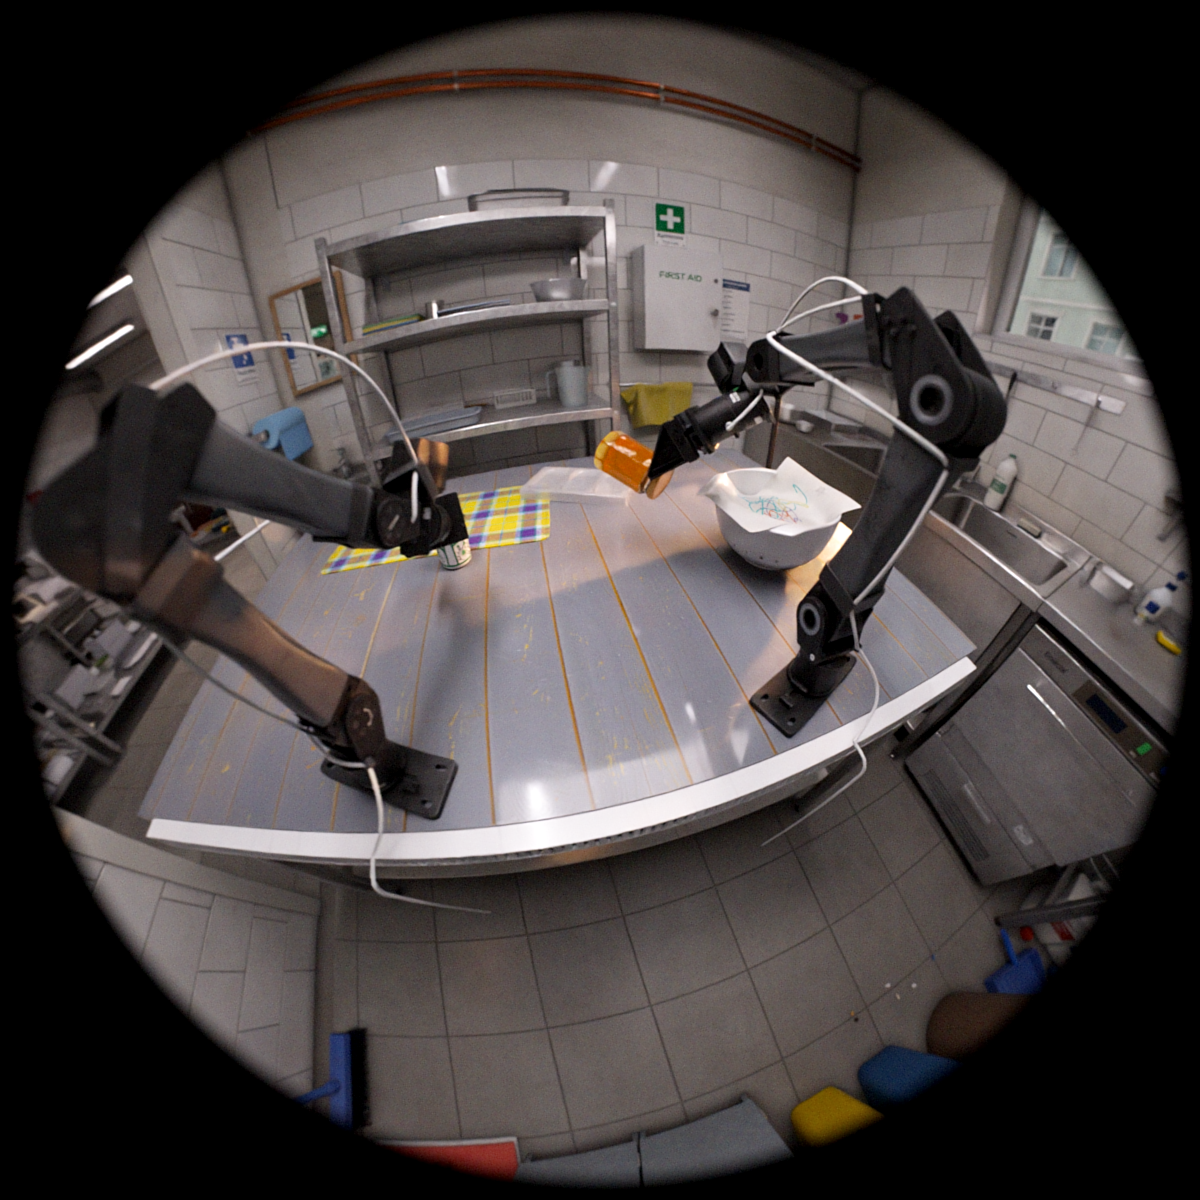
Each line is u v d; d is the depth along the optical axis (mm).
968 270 646
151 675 1428
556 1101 389
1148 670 279
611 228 721
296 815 294
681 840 1002
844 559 313
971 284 664
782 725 383
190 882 364
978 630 709
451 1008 568
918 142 495
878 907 697
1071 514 613
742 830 1004
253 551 983
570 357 1340
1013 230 463
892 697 400
